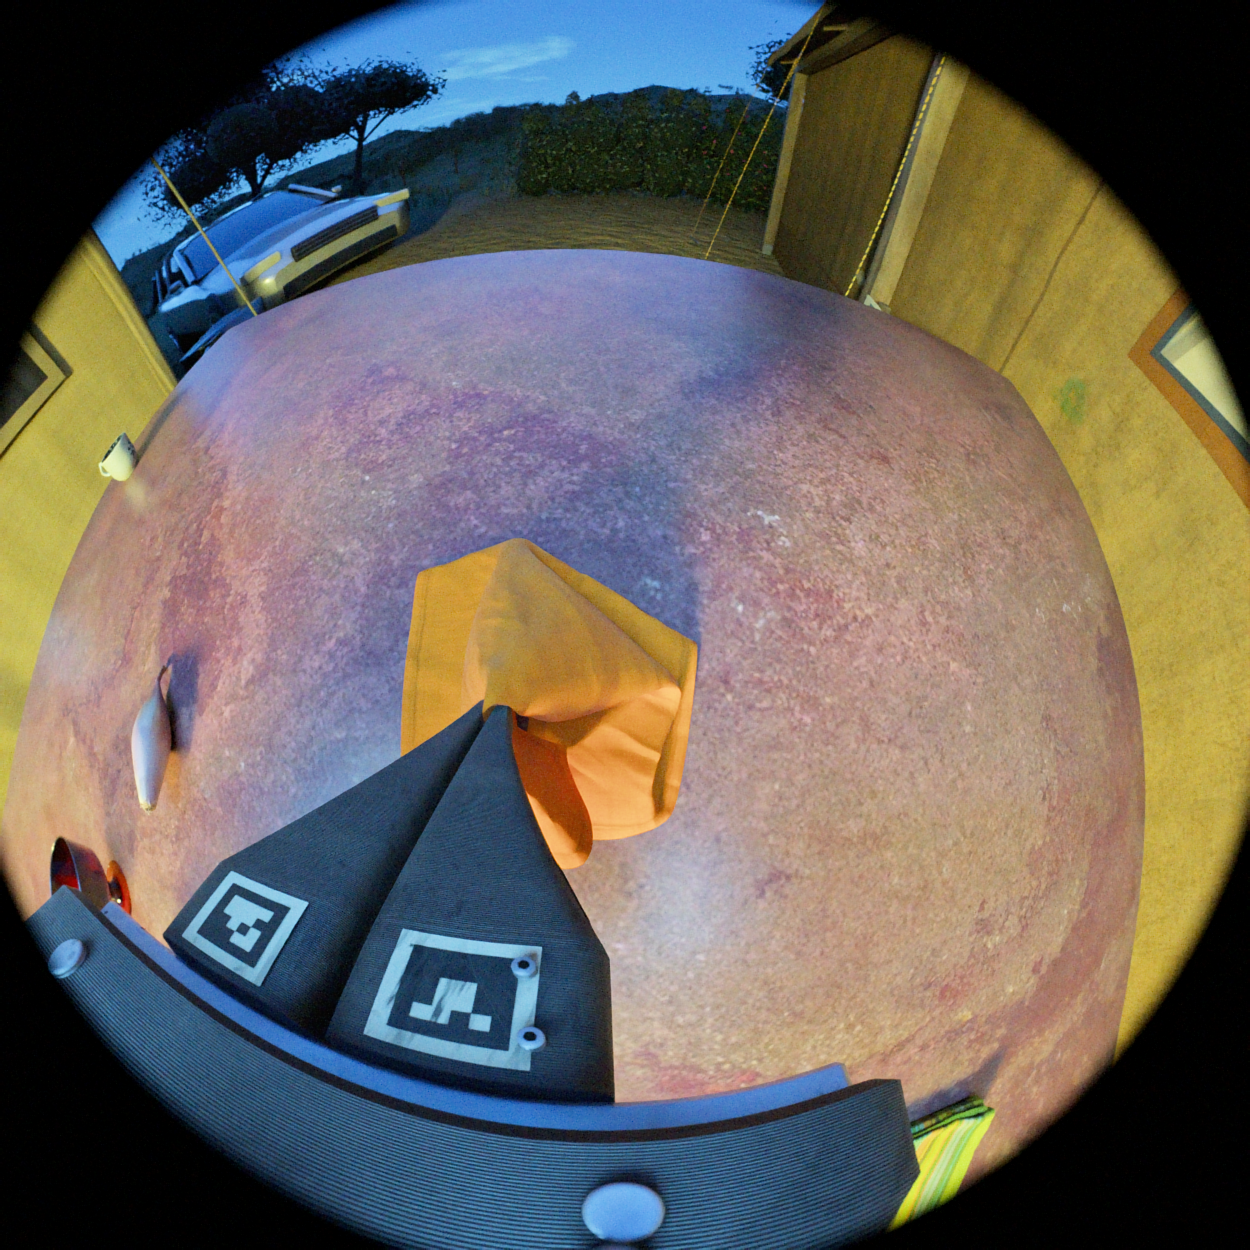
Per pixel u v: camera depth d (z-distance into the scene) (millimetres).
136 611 237
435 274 471
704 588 259
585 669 164
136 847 150
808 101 964
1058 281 297
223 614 241
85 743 171
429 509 278
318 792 200
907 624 255
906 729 226
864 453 320
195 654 227
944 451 338
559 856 142
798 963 172
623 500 284
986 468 338
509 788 81
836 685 237
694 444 308
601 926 183
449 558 262
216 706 213
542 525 274
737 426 320
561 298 411
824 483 300
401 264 2435
